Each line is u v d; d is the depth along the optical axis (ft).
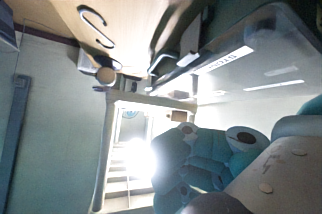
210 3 0.362
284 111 0.950
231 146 0.167
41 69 4.974
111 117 1.293
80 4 0.418
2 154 4.386
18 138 4.607
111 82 0.879
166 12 0.411
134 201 1.566
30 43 4.858
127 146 3.808
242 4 0.250
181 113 1.861
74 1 0.409
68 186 5.240
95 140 5.679
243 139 0.167
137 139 6.449
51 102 5.076
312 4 0.275
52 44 5.132
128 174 2.223
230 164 0.166
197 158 0.238
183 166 0.277
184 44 0.420
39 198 4.862
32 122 4.830
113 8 0.419
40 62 4.966
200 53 0.353
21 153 4.686
